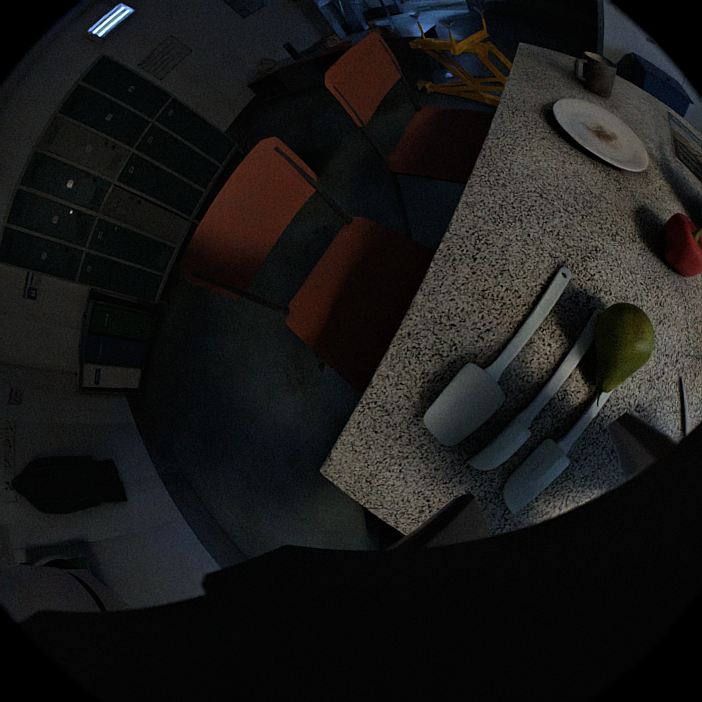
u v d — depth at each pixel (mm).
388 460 285
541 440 208
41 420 932
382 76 464
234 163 2019
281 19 1158
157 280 1910
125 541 824
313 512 1124
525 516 197
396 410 290
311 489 1147
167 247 1846
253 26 1075
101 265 1371
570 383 201
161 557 909
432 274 290
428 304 289
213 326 1665
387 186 1171
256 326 1448
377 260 646
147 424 1945
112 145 911
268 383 1349
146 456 1607
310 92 1722
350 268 681
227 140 1704
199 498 1590
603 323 155
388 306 618
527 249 237
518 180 243
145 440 1752
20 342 974
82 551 514
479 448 240
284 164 465
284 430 1263
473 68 961
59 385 1365
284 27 1284
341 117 1430
